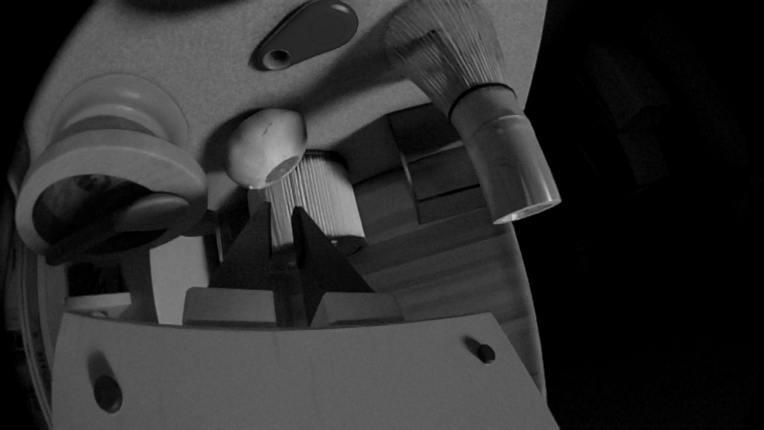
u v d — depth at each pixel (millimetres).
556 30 718
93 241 61
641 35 439
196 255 247
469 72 77
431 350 57
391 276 268
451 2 73
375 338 52
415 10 78
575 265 3056
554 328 3221
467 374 56
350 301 70
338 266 85
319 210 180
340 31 76
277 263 189
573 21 610
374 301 74
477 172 93
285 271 244
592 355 1974
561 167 2861
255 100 111
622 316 2382
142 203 67
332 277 79
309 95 125
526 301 229
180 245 226
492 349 65
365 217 276
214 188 182
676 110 919
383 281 270
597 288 3188
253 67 87
